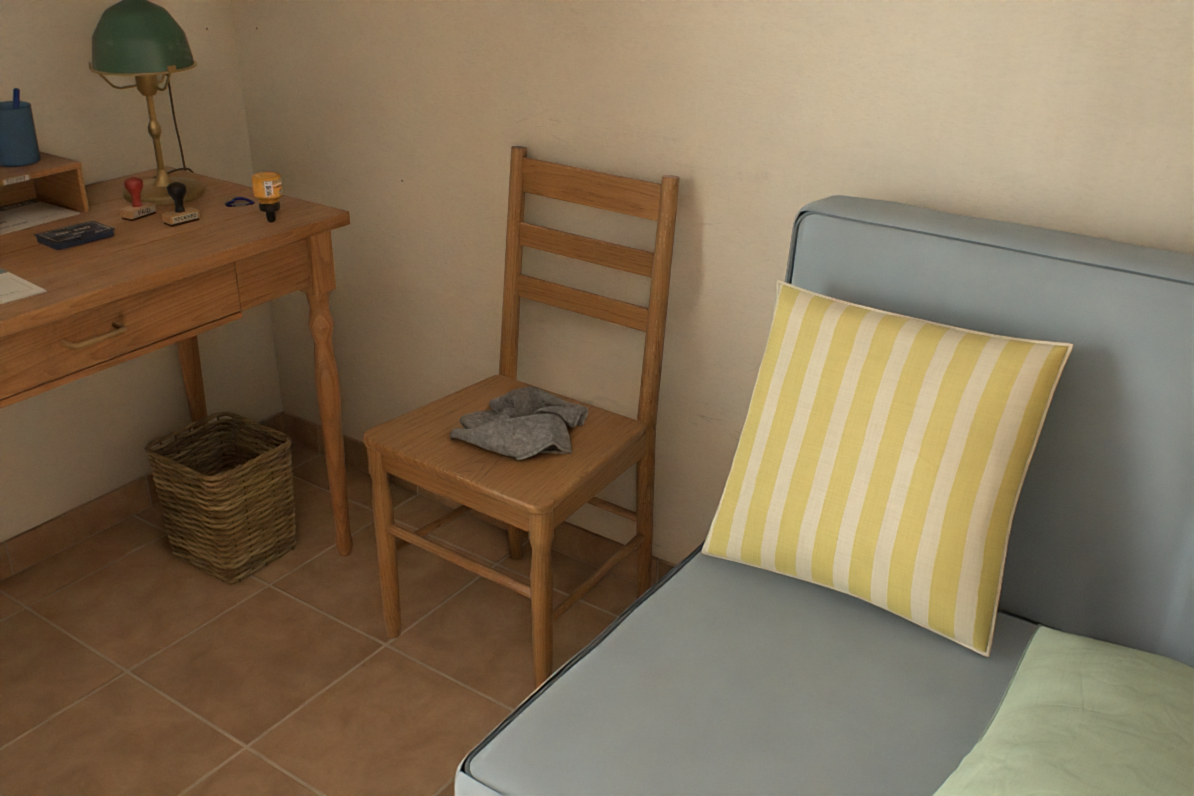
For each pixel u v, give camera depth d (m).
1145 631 1.505
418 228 2.330
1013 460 1.404
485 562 2.389
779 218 1.838
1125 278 1.401
